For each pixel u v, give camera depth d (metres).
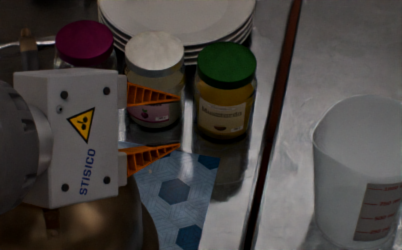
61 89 0.676
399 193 0.966
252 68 1.088
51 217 0.872
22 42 0.885
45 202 0.681
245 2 1.255
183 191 1.094
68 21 1.295
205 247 1.042
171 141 0.795
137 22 1.232
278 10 1.325
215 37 1.200
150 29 1.223
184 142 1.148
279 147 1.148
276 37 1.285
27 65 0.859
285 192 1.100
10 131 0.612
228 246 1.044
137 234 0.961
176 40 1.117
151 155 0.782
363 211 0.983
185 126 1.167
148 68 1.083
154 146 0.777
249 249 1.823
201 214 1.072
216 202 1.086
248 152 1.141
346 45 1.279
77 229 0.892
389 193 0.959
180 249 1.038
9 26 1.285
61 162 0.682
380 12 1.331
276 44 1.276
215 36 1.202
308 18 1.315
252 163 1.129
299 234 1.058
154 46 1.109
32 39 0.890
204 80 1.086
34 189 0.688
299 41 1.281
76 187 0.695
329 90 1.218
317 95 1.211
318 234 1.059
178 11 1.251
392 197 0.967
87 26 1.130
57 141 0.677
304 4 1.336
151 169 1.116
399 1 1.350
